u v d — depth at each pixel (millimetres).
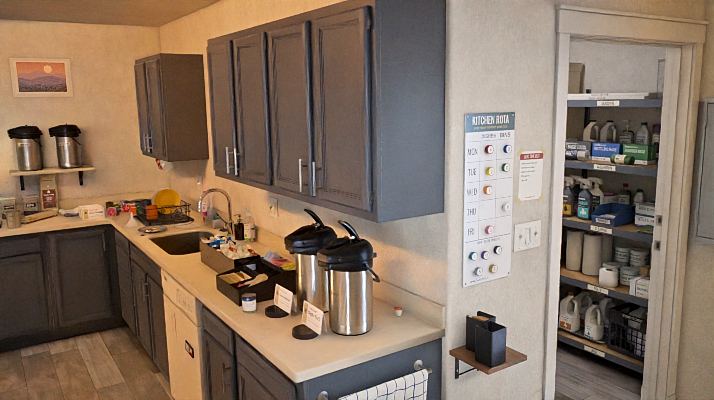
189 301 2786
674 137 3000
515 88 2228
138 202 4806
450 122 2074
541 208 2408
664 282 3138
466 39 2058
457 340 2234
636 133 3891
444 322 2205
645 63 3788
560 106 2363
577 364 3876
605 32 2459
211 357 2693
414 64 1979
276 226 3417
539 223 2406
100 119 4876
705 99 2864
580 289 4388
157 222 4134
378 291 2546
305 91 2269
